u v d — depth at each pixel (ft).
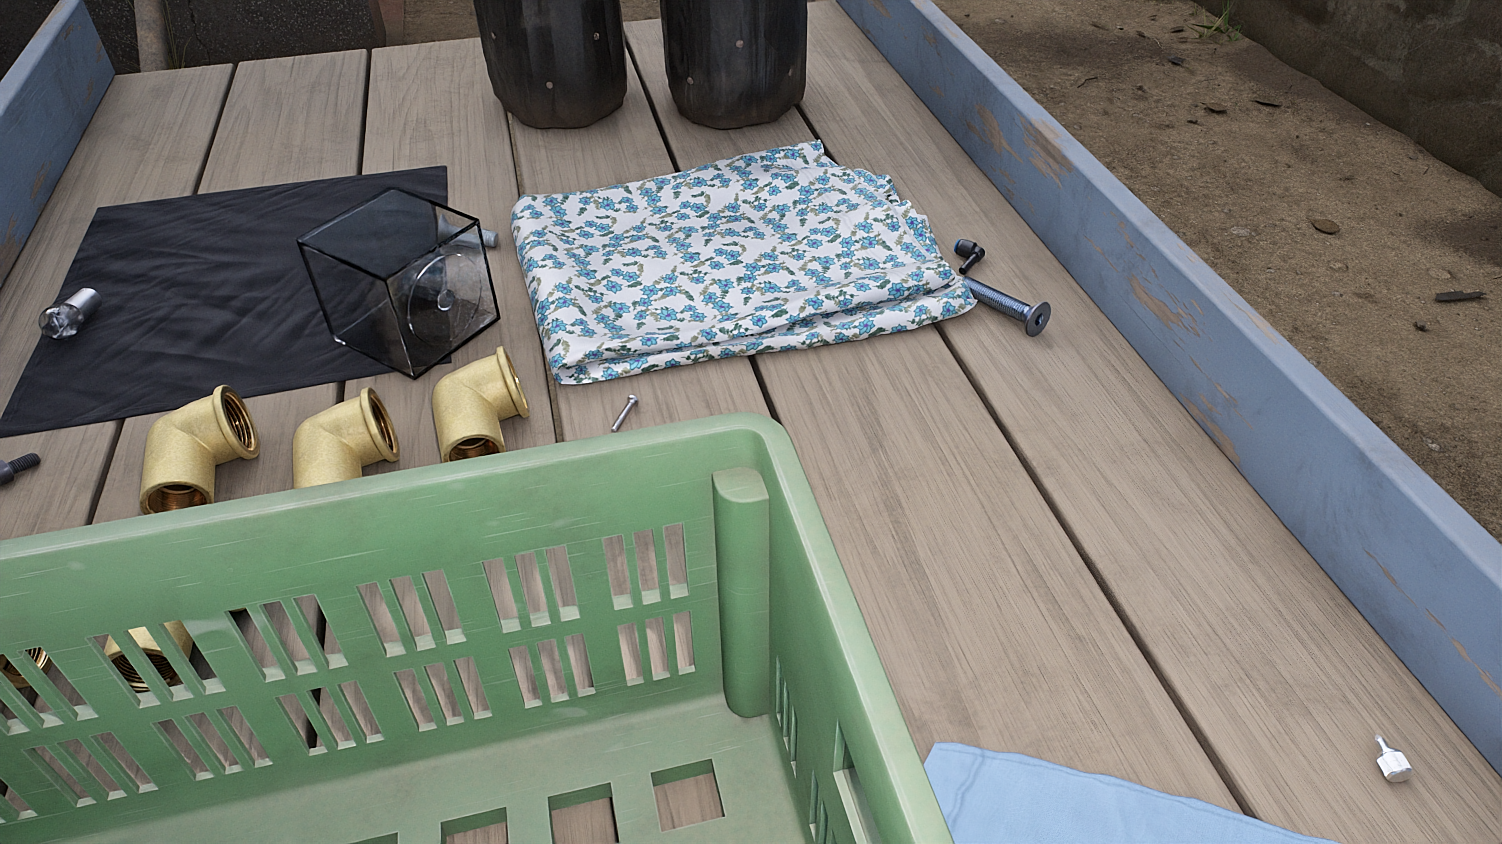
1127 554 1.695
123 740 1.204
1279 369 1.679
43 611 1.044
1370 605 1.569
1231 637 1.569
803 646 1.072
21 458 1.862
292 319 2.208
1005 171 2.526
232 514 1.031
